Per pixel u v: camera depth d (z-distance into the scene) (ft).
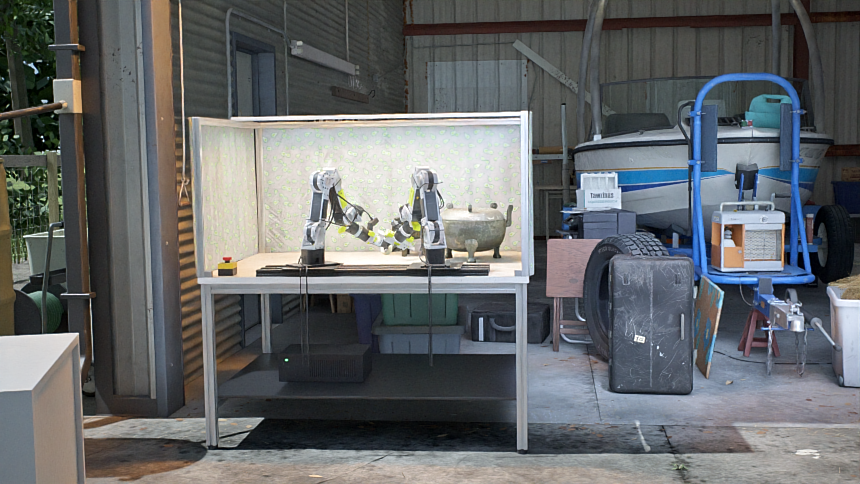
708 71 45.798
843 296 18.577
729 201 23.177
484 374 15.910
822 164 45.594
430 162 17.495
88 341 16.511
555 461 13.978
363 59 37.062
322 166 17.692
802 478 13.126
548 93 46.717
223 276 14.551
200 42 19.838
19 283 34.235
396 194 17.603
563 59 46.588
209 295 14.534
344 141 17.617
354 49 35.429
